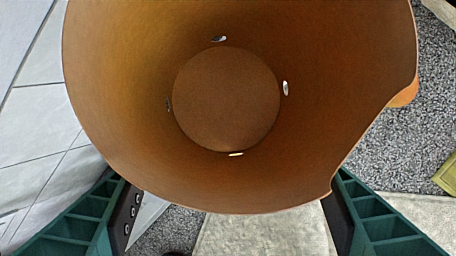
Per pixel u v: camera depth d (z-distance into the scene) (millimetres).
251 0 165
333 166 109
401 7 99
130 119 132
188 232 659
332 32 141
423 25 447
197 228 648
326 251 527
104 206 101
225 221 608
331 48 146
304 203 92
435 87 452
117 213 96
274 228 569
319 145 134
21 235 685
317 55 160
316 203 525
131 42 140
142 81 160
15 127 401
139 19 138
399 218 93
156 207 625
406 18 98
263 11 171
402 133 479
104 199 100
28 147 455
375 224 93
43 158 508
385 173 497
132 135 123
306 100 177
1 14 273
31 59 335
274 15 169
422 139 469
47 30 320
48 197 631
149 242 704
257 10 172
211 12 176
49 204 662
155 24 153
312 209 523
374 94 114
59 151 525
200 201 98
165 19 158
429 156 468
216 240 625
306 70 176
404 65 100
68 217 93
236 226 602
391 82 105
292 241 546
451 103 446
